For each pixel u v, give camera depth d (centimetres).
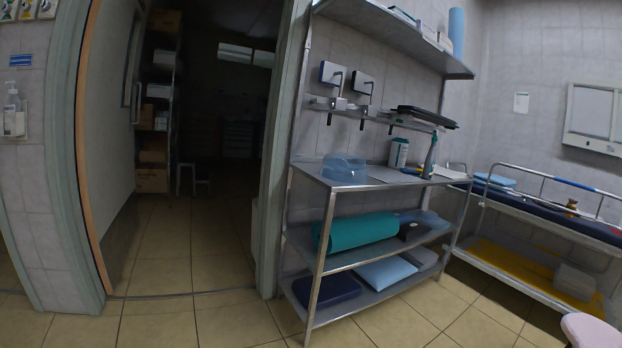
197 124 367.2
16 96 37.8
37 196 50.2
